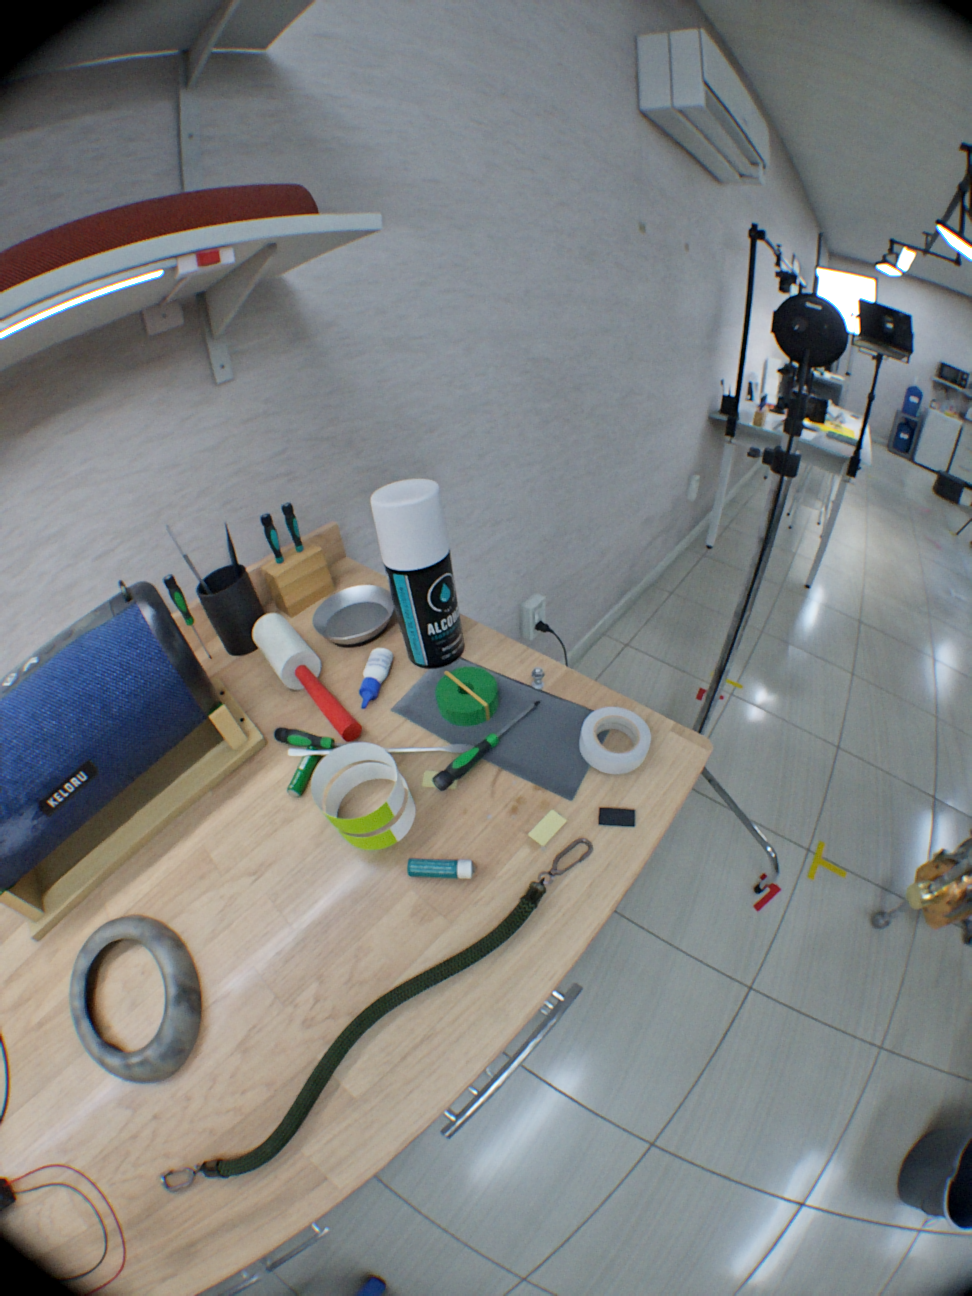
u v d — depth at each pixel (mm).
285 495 574
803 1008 761
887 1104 495
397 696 453
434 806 361
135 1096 145
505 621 1199
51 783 217
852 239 2806
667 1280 282
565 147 558
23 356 197
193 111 160
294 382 499
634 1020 813
